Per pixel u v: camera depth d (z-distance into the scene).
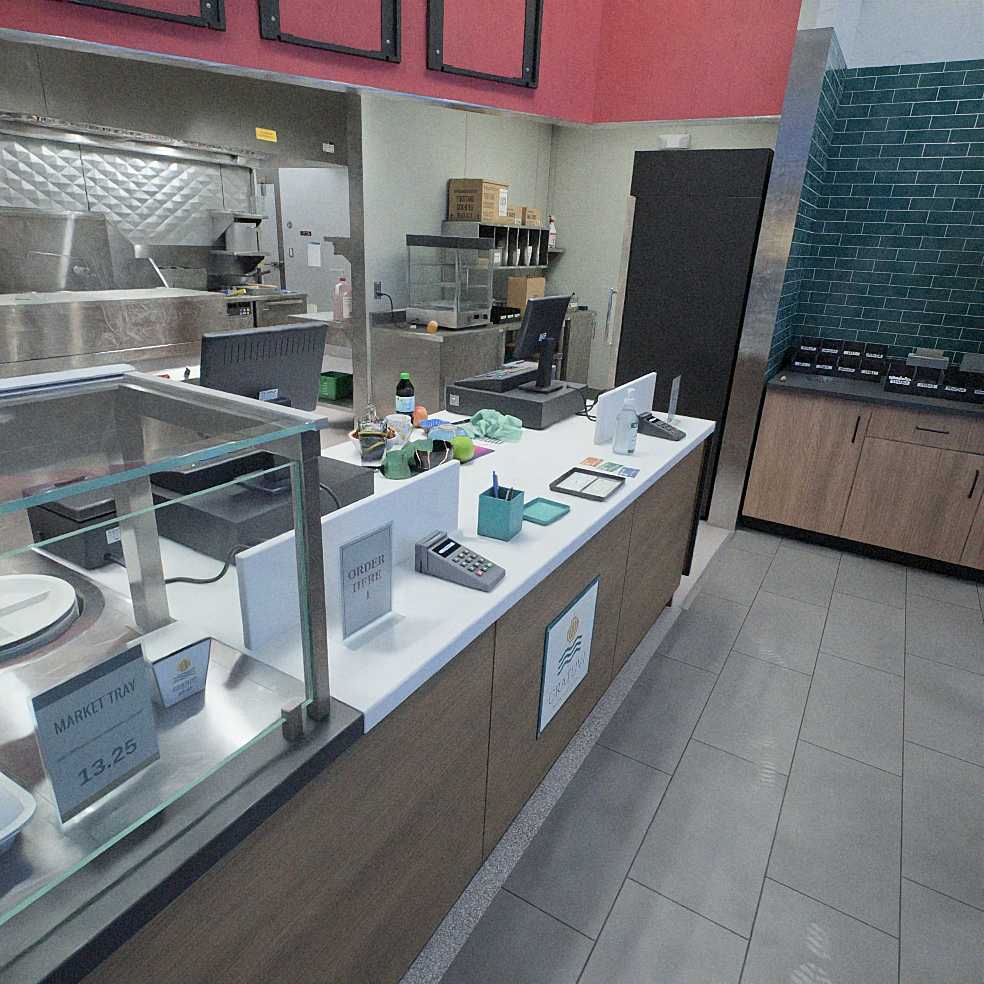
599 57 3.550
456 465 1.499
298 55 2.846
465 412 2.550
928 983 1.483
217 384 1.312
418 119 4.638
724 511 3.806
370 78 3.020
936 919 1.627
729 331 3.545
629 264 3.733
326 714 0.942
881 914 1.633
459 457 1.993
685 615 2.917
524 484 1.874
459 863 1.466
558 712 1.838
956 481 3.201
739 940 1.555
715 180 3.372
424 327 4.760
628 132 5.911
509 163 5.750
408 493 1.361
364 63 2.987
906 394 3.371
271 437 0.728
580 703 2.005
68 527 1.281
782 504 3.653
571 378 6.413
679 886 1.679
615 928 1.568
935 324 3.697
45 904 0.667
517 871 1.698
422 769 1.212
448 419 2.501
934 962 1.528
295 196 8.130
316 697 0.917
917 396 3.335
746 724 2.265
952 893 1.696
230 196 6.722
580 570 1.726
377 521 1.292
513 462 2.055
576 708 1.981
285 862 0.921
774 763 2.098
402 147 4.563
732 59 3.242
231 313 6.025
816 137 3.204
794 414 3.489
